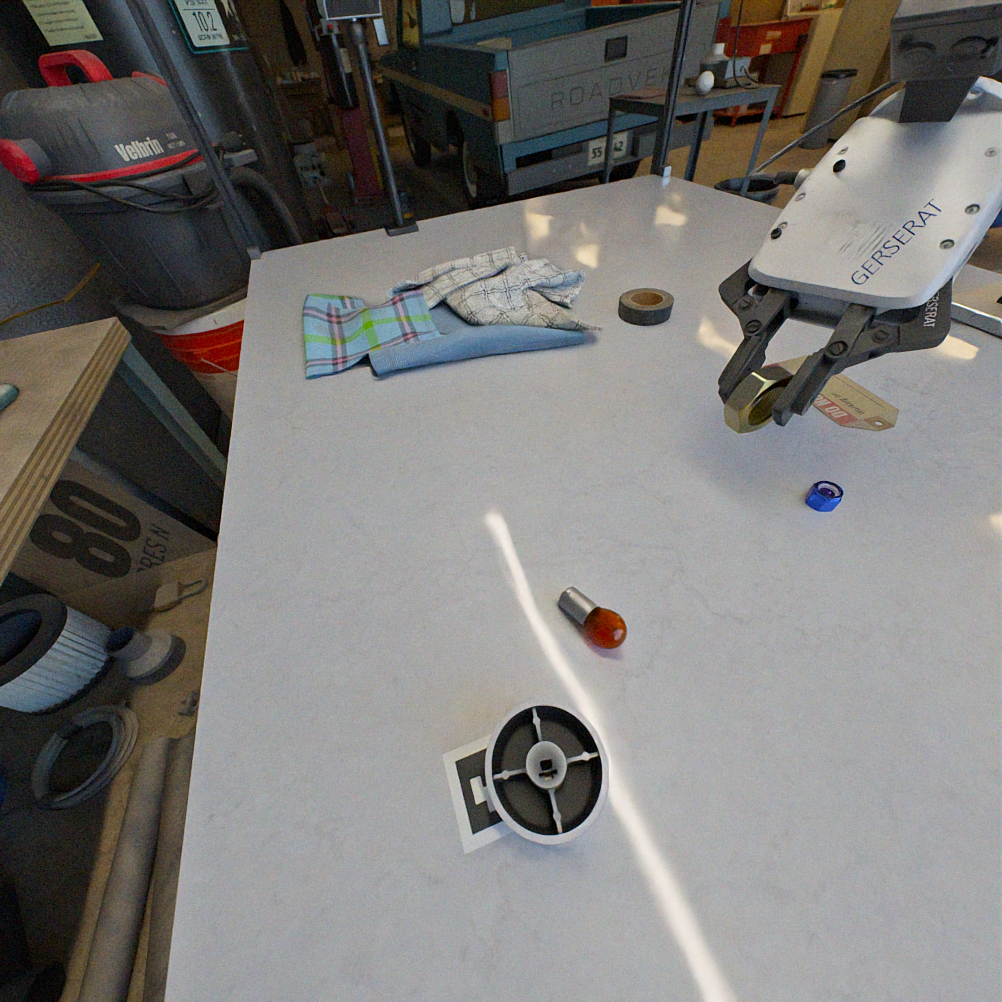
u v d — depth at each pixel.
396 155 5.996
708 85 1.451
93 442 0.960
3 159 0.636
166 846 0.419
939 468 0.314
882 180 0.227
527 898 0.177
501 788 0.199
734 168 4.049
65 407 0.344
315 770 0.215
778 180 0.280
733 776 0.199
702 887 0.175
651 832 0.188
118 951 0.376
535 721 0.205
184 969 0.171
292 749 0.222
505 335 0.455
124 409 1.098
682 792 0.197
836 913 0.167
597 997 0.158
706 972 0.160
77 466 0.886
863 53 3.932
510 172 2.718
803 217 0.250
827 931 0.164
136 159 0.683
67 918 0.415
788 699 0.219
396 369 0.461
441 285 0.555
